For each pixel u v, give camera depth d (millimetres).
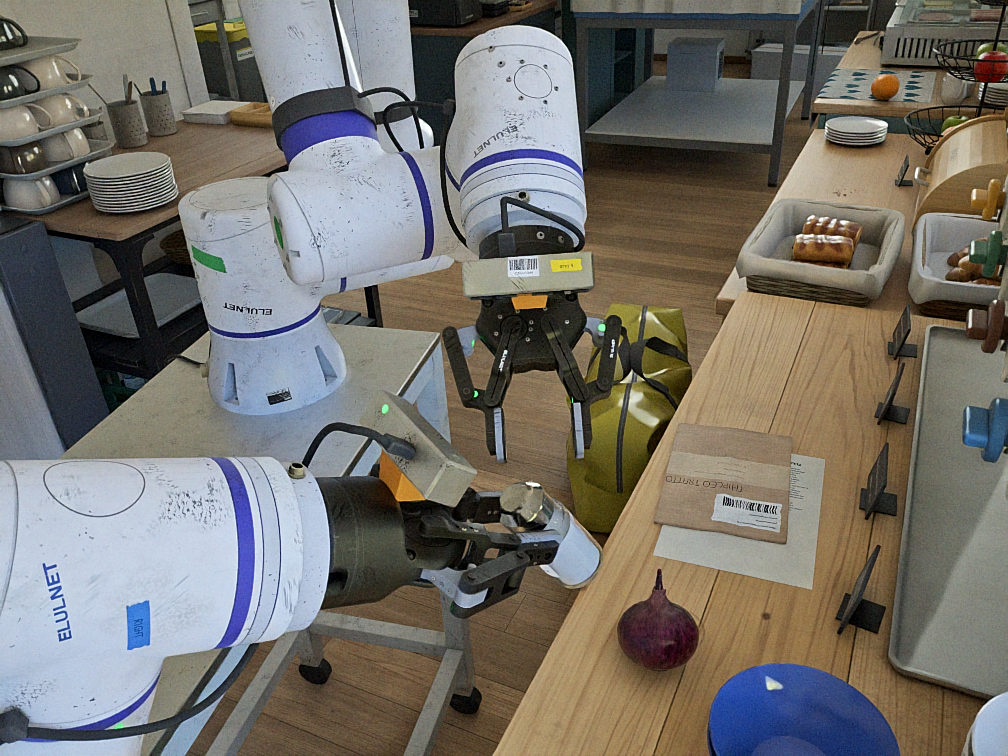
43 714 394
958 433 1108
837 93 2584
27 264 2035
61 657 379
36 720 394
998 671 790
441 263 1229
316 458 1090
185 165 2419
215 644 429
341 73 757
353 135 745
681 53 5391
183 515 405
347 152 738
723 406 1195
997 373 1227
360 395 1217
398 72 1072
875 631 839
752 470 1061
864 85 2651
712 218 4206
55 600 366
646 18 4386
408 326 3368
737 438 1118
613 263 3797
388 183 736
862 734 679
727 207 4326
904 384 1221
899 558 906
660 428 2195
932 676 776
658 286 3571
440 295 3599
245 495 429
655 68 7236
